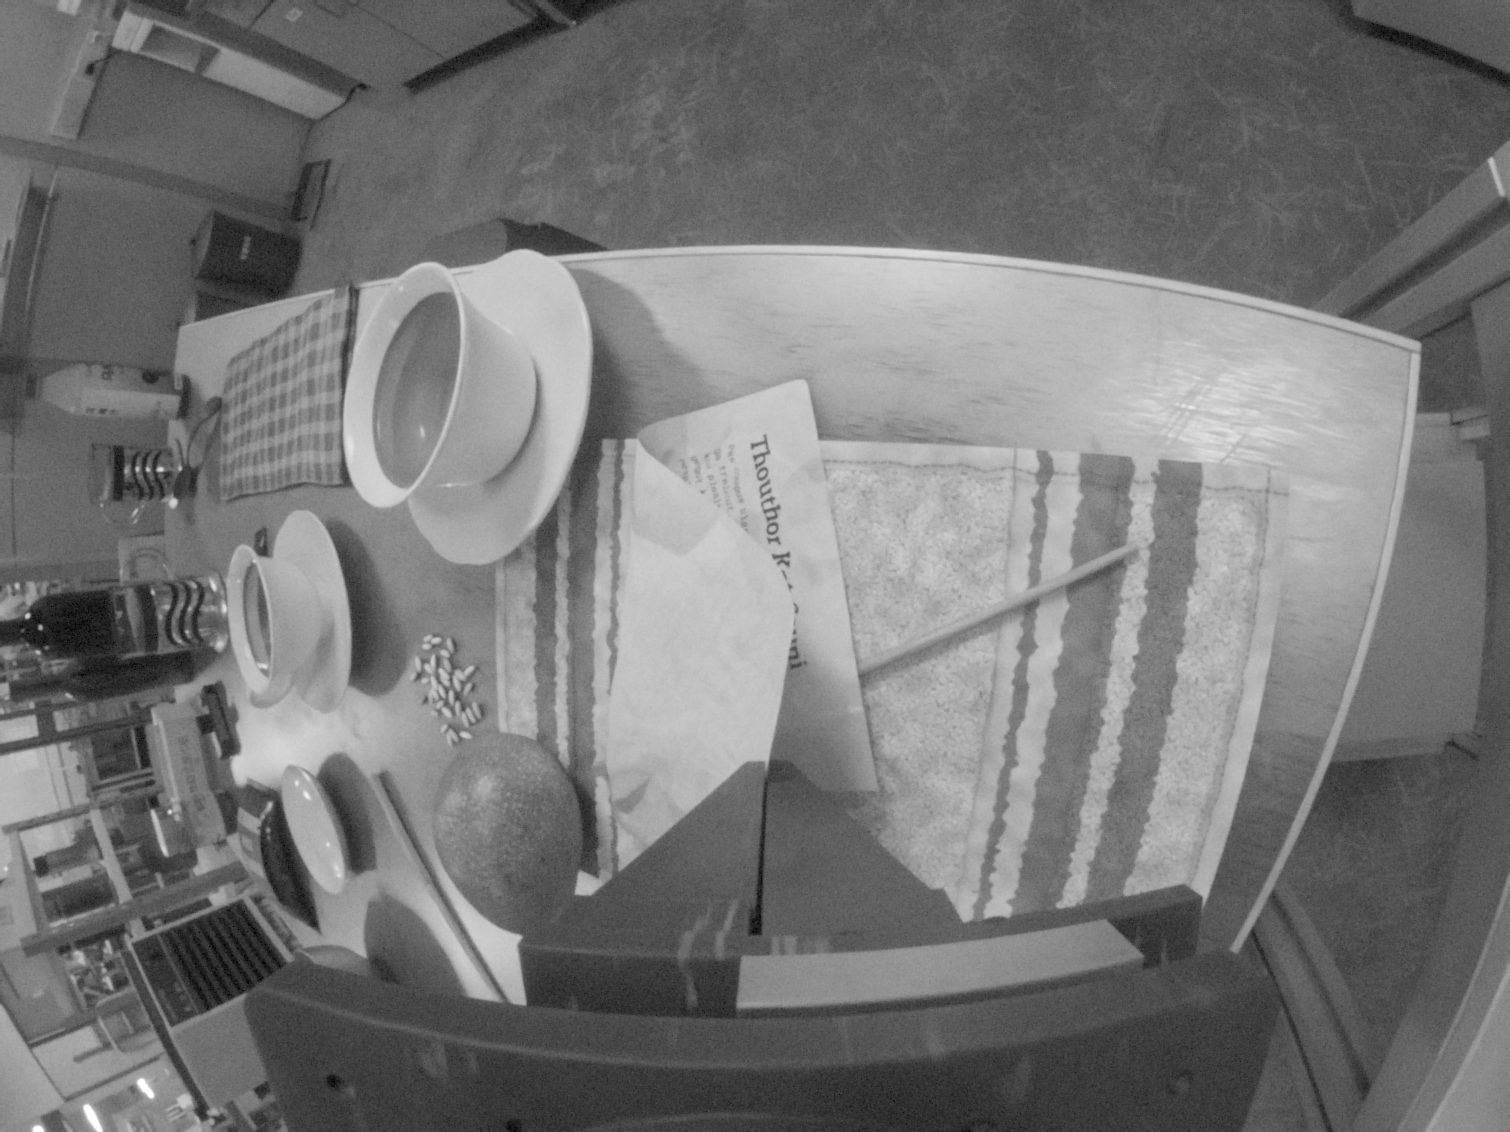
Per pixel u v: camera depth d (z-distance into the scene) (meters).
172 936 0.881
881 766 0.201
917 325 0.189
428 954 0.363
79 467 1.389
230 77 1.325
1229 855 0.155
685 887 0.080
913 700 0.195
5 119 0.699
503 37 1.235
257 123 1.606
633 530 0.207
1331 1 0.514
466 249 0.697
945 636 0.184
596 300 0.245
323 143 1.753
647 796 0.215
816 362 0.205
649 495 0.195
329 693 0.355
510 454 0.238
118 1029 2.691
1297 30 0.559
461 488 0.269
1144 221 0.731
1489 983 0.092
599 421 0.248
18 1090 1.450
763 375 0.214
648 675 0.203
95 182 1.126
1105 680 0.168
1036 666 0.177
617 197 1.124
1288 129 0.607
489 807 0.208
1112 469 0.163
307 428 0.368
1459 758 0.458
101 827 1.013
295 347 0.378
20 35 0.582
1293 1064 0.211
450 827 0.206
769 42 0.952
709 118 1.020
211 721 0.521
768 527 0.211
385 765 0.353
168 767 0.564
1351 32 0.514
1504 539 0.121
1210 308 0.149
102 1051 2.393
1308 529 0.142
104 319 1.344
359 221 1.592
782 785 0.126
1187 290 0.152
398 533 0.321
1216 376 0.151
